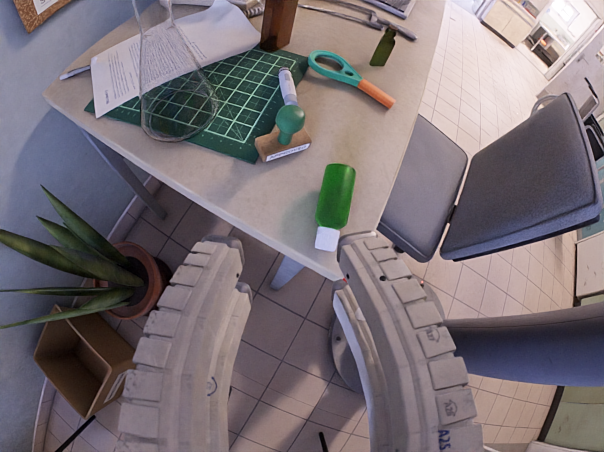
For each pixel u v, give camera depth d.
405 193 0.629
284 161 0.289
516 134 0.503
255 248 0.993
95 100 0.272
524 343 0.311
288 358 0.878
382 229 0.613
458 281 1.096
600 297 0.931
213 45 0.337
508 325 0.382
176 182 0.260
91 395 0.562
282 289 0.960
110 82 0.286
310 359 0.888
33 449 0.325
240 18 0.357
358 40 0.407
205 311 0.080
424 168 0.676
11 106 0.230
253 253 0.986
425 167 0.678
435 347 0.067
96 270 0.381
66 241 0.464
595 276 1.053
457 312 1.043
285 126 0.234
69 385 0.505
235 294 0.122
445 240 0.594
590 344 0.170
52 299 0.561
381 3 0.482
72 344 0.670
